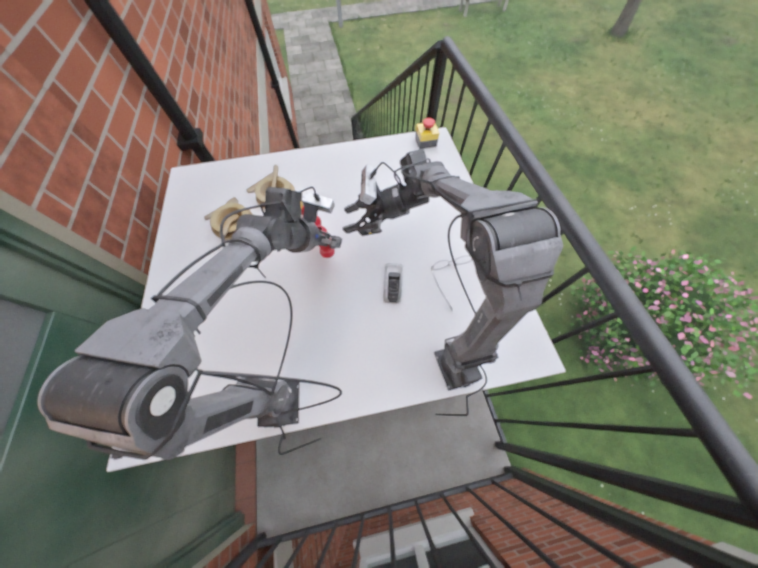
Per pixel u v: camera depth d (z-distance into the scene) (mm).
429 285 728
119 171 862
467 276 738
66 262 702
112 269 819
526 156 720
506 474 1202
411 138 1001
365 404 600
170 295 284
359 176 918
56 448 623
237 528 1161
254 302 717
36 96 655
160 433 234
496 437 1354
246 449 1351
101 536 677
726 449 419
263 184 865
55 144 677
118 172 857
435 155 957
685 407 458
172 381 239
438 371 628
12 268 611
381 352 650
